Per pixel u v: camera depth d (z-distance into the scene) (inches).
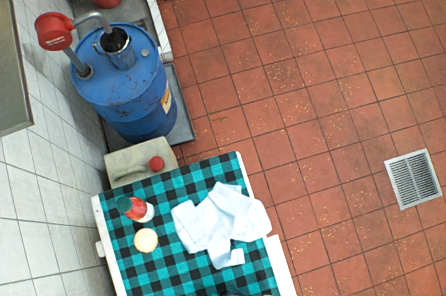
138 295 38.32
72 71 51.67
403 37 77.08
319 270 71.60
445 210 73.14
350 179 73.52
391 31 77.18
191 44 76.10
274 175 73.40
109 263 38.71
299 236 72.24
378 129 74.70
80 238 44.76
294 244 72.07
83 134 59.09
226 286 38.26
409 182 79.25
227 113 74.59
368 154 74.11
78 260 41.97
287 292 39.31
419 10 77.94
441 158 74.28
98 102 50.82
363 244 72.22
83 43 52.26
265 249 38.98
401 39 77.01
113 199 39.29
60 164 45.12
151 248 37.90
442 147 74.53
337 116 74.85
